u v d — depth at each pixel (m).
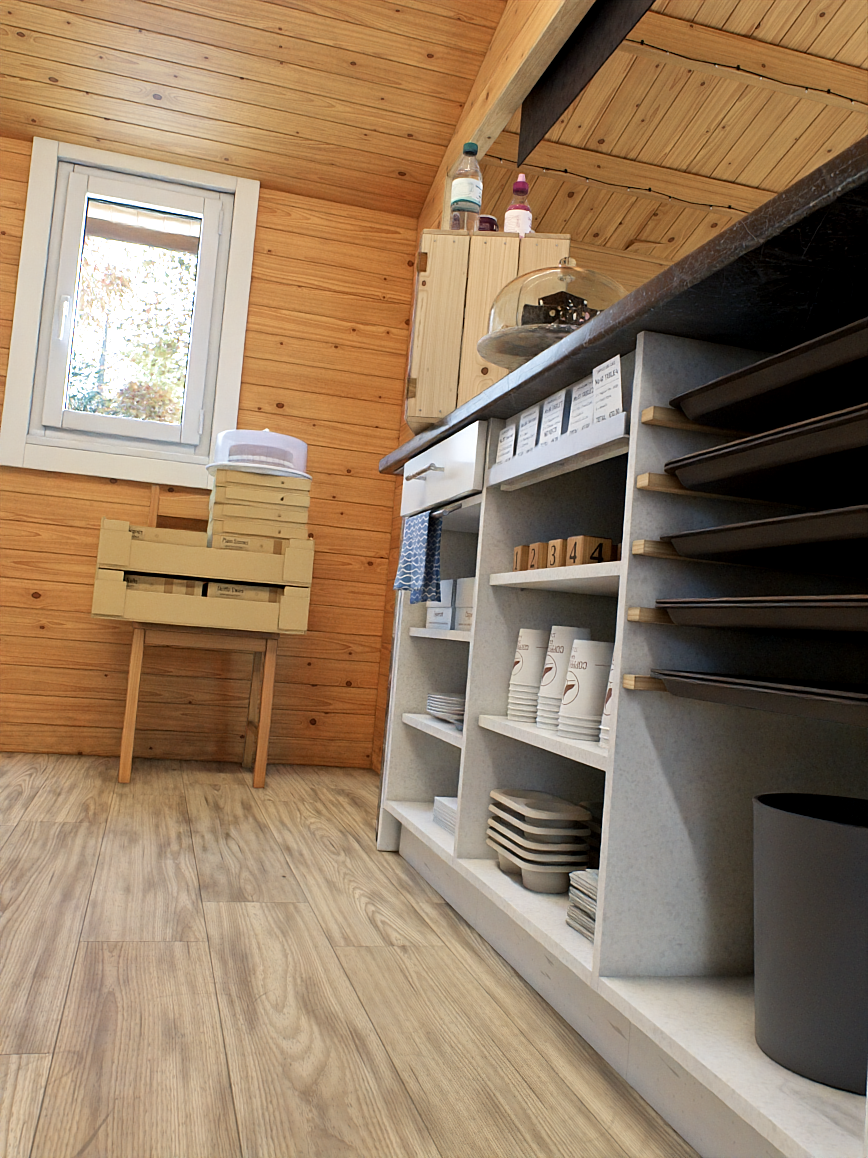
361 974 1.419
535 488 1.741
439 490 1.930
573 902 1.333
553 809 1.574
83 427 3.275
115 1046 1.121
